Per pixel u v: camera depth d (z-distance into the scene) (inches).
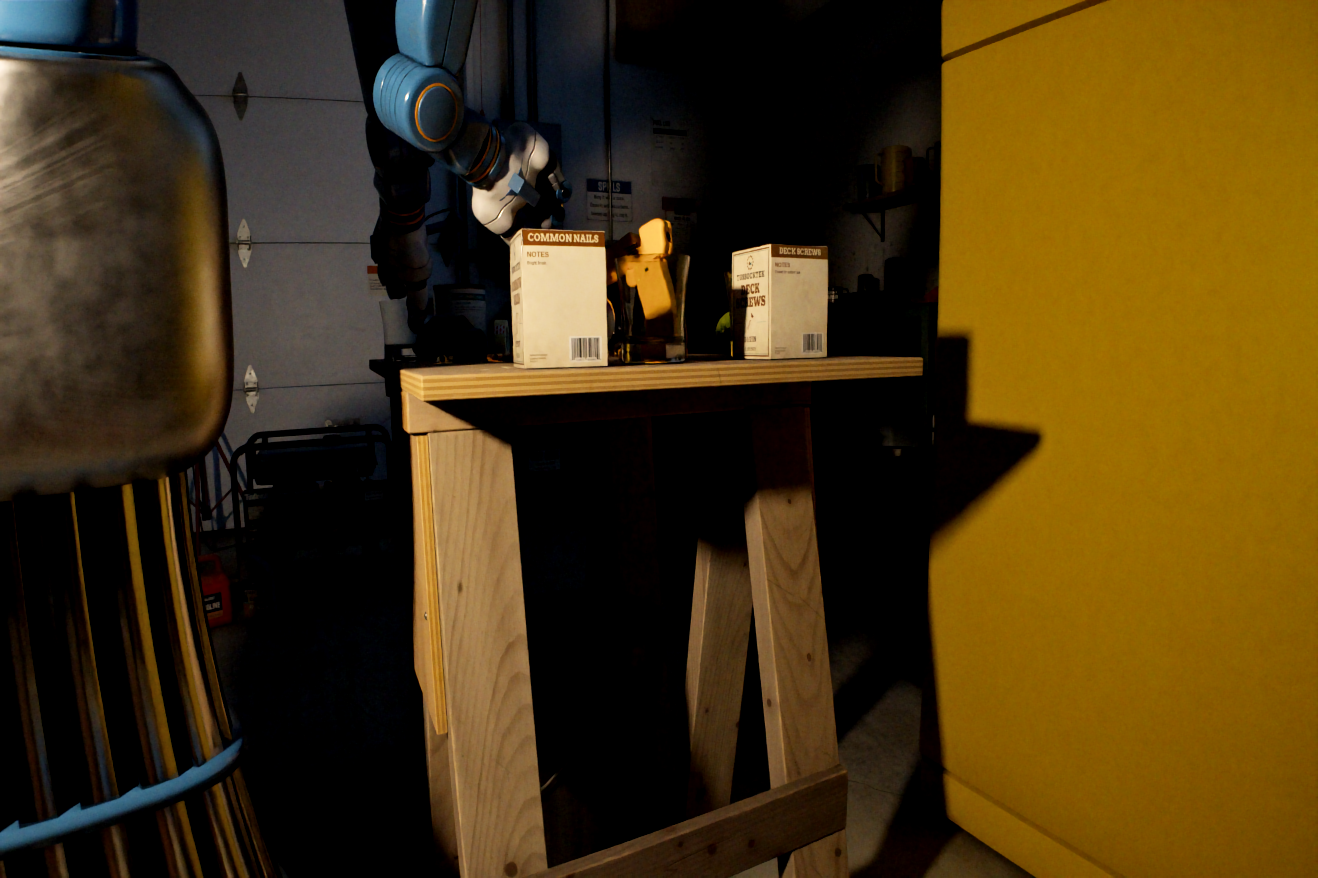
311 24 134.34
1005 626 46.05
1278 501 31.23
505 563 30.05
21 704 18.87
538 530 136.39
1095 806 40.31
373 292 144.03
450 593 28.94
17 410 17.56
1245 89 31.30
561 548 124.06
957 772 49.89
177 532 22.77
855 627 87.57
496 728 29.22
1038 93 41.91
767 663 36.05
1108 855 39.47
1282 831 30.69
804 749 35.78
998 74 44.36
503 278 156.16
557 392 24.76
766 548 35.92
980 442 47.35
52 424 18.27
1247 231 31.90
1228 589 33.49
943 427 50.10
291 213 136.40
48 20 16.86
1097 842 40.14
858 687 72.41
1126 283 37.84
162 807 21.49
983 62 45.31
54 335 18.03
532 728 29.88
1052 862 42.92
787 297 31.92
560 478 152.53
